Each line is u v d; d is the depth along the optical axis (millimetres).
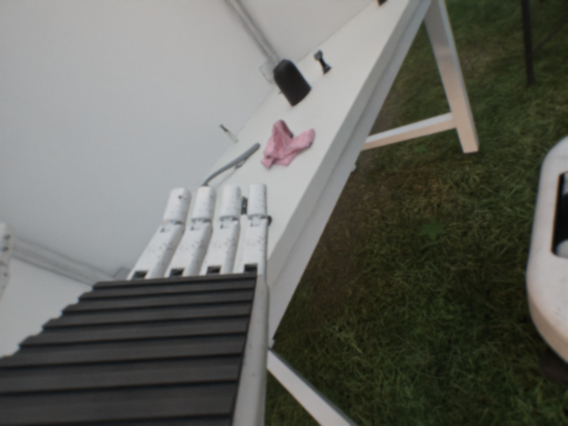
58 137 660
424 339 730
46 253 621
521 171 835
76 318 76
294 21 946
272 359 808
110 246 740
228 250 126
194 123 902
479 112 1122
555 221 465
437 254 857
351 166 400
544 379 532
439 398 629
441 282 787
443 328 714
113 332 70
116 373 57
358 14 806
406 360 721
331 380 842
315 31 940
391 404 687
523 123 933
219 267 119
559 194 551
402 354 736
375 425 680
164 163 836
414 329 755
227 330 67
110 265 741
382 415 686
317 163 337
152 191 813
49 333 73
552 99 917
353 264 1069
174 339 67
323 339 959
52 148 653
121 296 87
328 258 1210
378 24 561
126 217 766
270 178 428
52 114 652
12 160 606
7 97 598
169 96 844
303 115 526
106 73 727
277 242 286
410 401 665
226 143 989
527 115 948
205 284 90
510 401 547
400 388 697
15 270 521
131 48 768
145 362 61
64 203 670
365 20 680
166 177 841
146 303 81
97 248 719
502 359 595
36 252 609
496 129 999
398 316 820
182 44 869
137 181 784
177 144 864
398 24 482
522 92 1019
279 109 740
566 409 487
